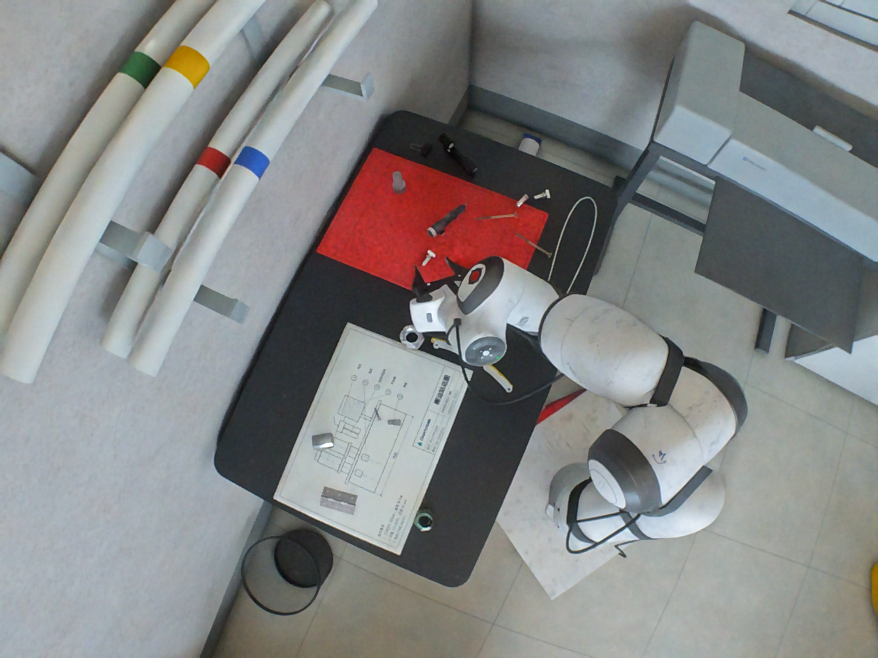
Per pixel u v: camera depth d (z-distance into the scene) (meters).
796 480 1.685
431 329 0.939
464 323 0.823
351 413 1.052
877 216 0.973
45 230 0.379
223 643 1.592
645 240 1.918
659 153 1.196
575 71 1.603
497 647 1.588
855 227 1.026
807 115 1.047
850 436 1.714
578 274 1.112
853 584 1.573
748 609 1.577
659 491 0.500
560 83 1.694
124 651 0.899
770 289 1.087
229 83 0.633
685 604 1.598
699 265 1.102
